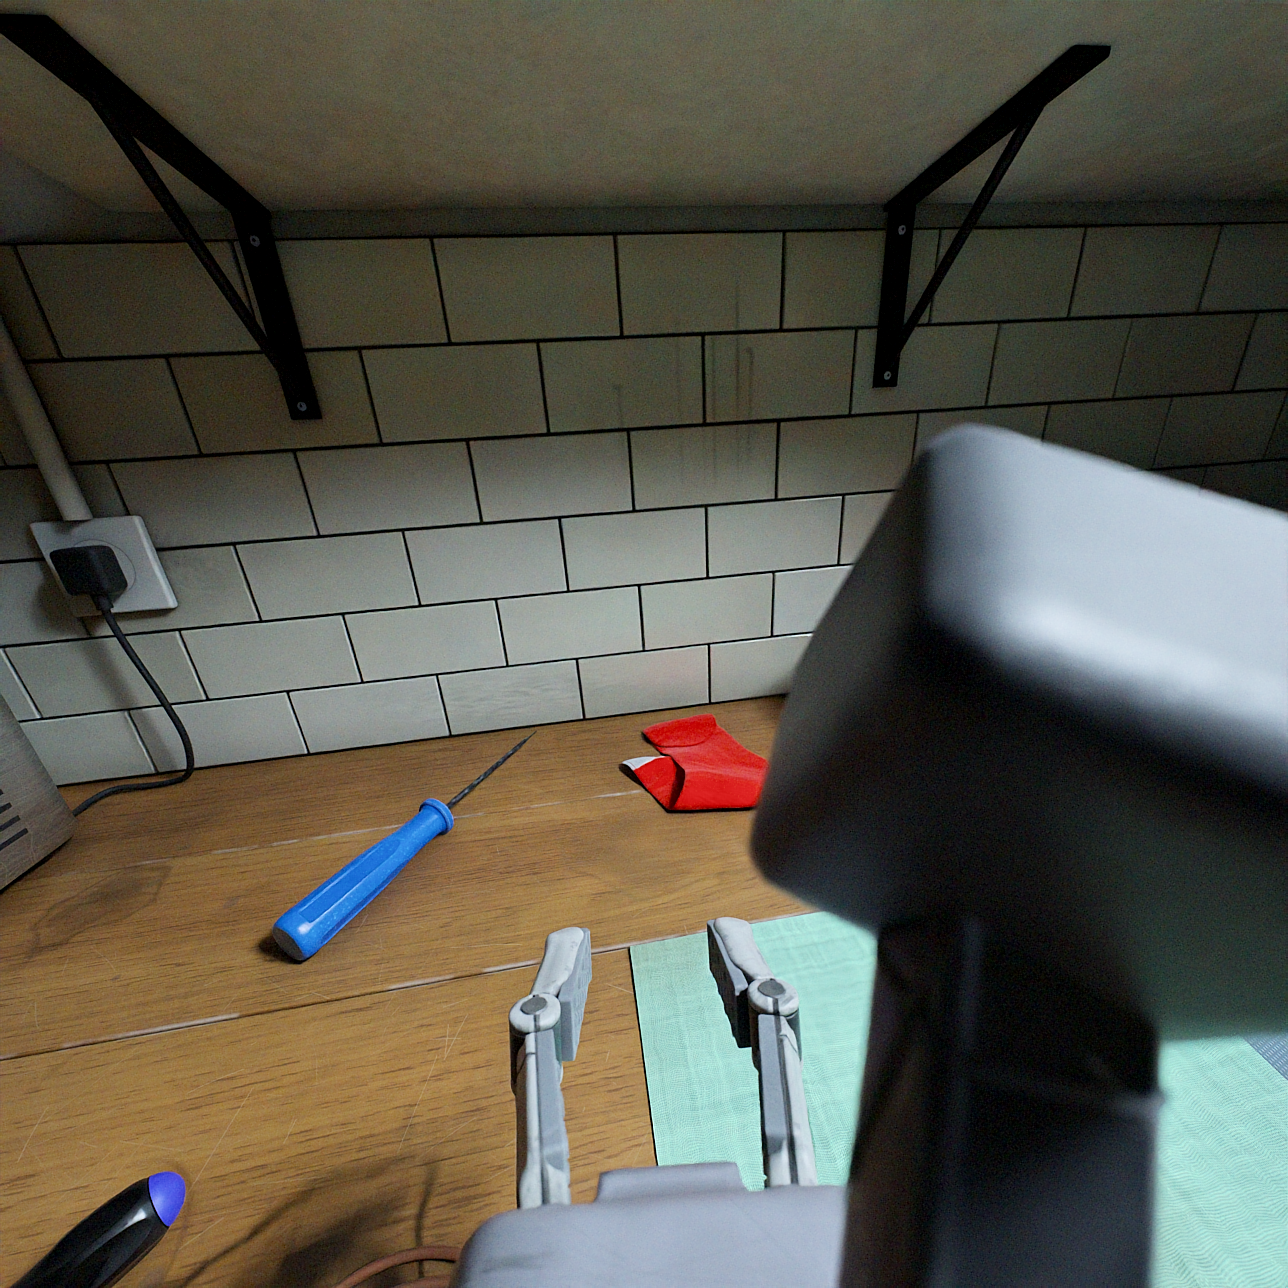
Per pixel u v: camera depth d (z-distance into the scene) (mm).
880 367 476
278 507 448
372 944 312
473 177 358
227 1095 238
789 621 562
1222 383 538
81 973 306
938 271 398
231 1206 201
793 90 295
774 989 117
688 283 434
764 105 306
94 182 334
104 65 246
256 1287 180
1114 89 314
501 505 475
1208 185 447
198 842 415
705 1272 54
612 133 322
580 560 504
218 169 325
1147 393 529
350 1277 178
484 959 297
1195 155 396
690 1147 208
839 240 439
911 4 243
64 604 451
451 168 346
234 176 338
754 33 254
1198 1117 205
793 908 316
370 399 433
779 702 583
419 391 433
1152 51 284
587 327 434
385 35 240
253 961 306
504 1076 238
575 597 517
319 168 336
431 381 431
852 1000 258
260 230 377
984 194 350
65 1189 210
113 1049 262
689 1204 62
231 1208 201
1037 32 265
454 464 457
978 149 358
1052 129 350
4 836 364
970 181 411
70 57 234
